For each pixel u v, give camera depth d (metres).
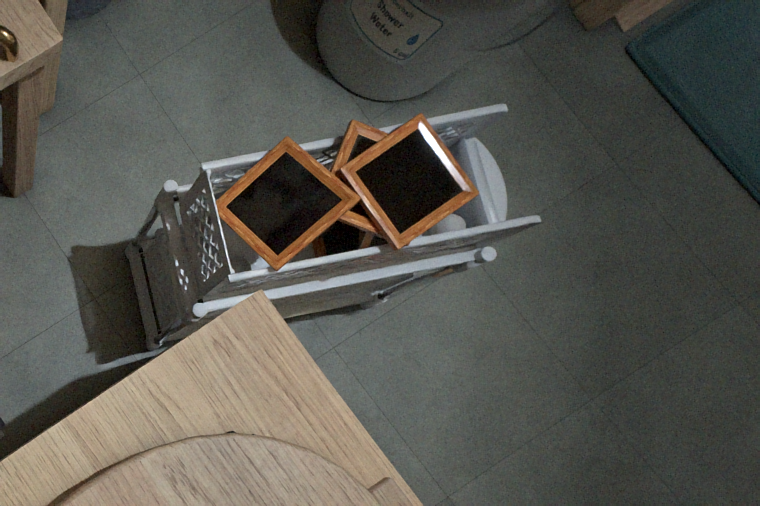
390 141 0.796
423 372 1.192
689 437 1.210
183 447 0.632
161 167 1.211
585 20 1.303
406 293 1.211
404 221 0.792
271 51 1.261
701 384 1.225
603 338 1.225
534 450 1.186
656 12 1.326
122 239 1.185
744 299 1.255
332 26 1.207
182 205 0.908
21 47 0.768
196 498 0.626
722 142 1.287
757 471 1.209
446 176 0.802
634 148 1.284
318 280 0.905
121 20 1.247
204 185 0.818
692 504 1.192
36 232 1.174
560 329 1.222
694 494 1.195
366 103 1.260
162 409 0.677
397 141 0.798
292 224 0.783
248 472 0.633
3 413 1.121
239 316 0.699
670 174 1.281
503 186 0.902
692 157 1.289
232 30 1.261
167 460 0.629
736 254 1.266
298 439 0.684
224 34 1.259
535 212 1.252
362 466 0.685
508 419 1.190
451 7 1.017
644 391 1.216
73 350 1.147
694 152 1.290
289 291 0.900
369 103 1.261
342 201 0.767
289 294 0.898
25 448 0.660
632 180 1.274
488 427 1.186
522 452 1.183
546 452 1.187
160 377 0.682
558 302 1.230
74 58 1.228
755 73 1.313
